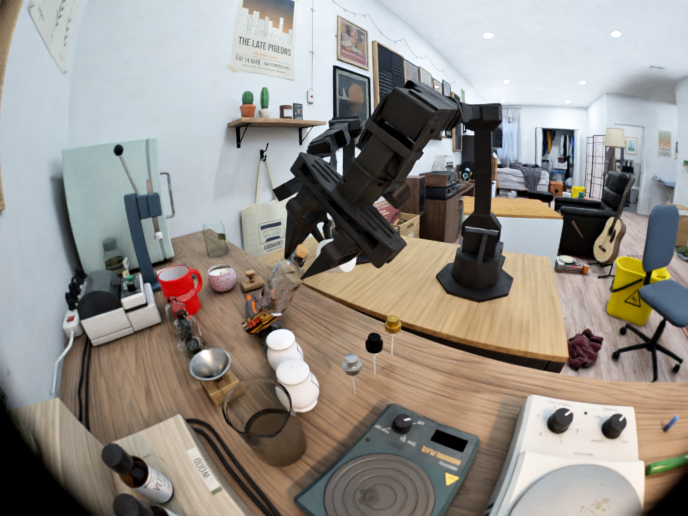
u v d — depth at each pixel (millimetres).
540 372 254
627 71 2175
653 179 2970
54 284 231
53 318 180
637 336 860
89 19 379
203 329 373
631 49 1567
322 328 419
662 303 593
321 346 370
